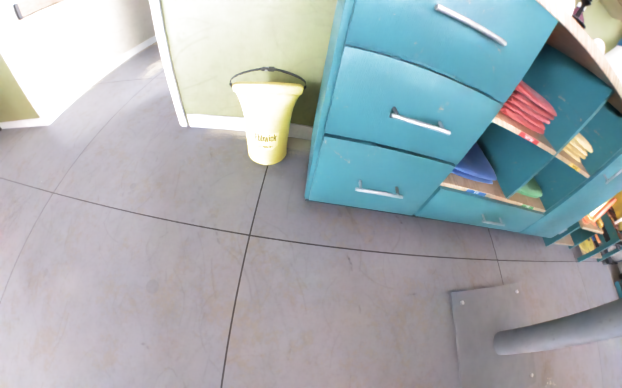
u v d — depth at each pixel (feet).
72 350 1.335
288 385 1.724
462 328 2.148
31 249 1.750
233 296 2.158
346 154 1.931
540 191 2.295
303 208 2.900
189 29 2.132
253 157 3.141
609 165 1.238
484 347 1.998
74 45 3.157
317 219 2.836
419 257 2.711
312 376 1.803
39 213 2.075
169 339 1.765
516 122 1.505
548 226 2.565
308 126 3.449
